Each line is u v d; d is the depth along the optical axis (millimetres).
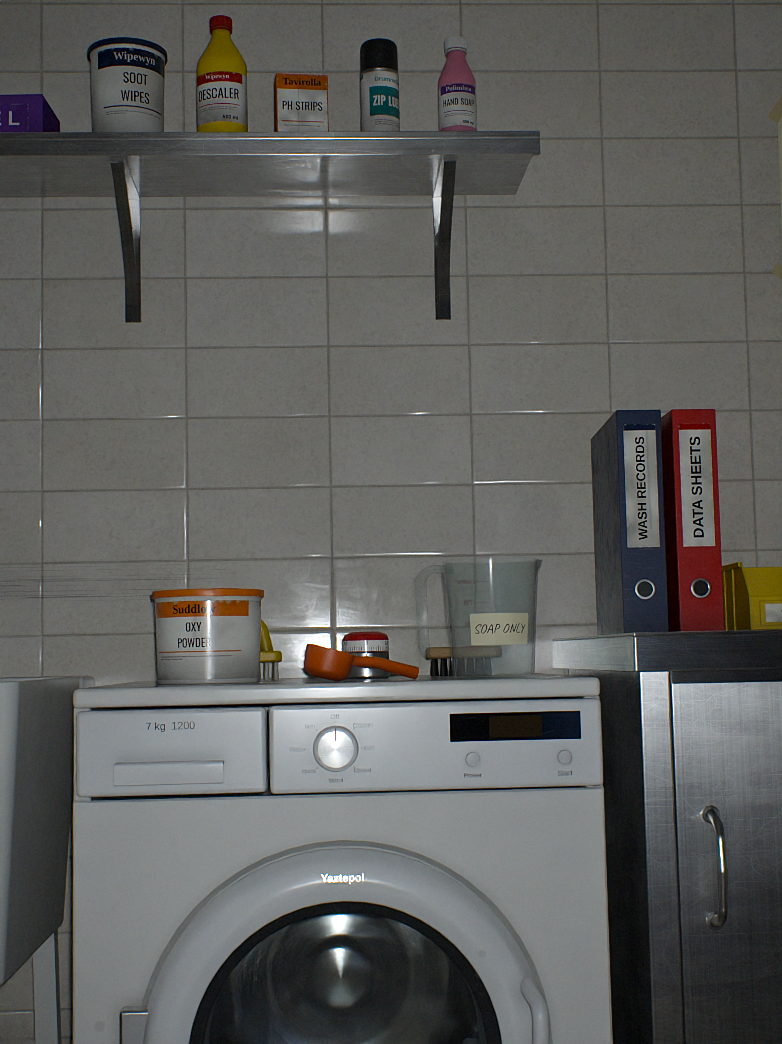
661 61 2397
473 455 2324
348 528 2303
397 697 1704
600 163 2377
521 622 1819
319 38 2373
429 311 2341
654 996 1698
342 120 2362
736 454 2343
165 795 1770
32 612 2268
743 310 2366
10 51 2346
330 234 2344
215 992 1639
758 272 2374
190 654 1816
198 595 1815
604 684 1953
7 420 2294
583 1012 1683
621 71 2394
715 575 1988
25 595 2270
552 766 1703
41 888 1887
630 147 2381
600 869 1699
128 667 2267
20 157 2138
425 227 2353
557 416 2335
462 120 2177
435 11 2387
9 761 1679
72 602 2272
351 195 2344
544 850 1697
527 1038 1631
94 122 2144
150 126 2135
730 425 2347
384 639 1971
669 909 1708
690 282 2365
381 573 2299
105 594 2275
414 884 1642
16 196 2315
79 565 2278
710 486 1998
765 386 2356
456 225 2356
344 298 2336
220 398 2312
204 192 2314
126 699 1688
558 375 2341
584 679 1717
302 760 1690
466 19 2387
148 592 2279
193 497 2295
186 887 1674
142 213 2333
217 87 2162
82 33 2355
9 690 1677
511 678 1746
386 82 2157
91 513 2286
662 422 2063
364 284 2340
